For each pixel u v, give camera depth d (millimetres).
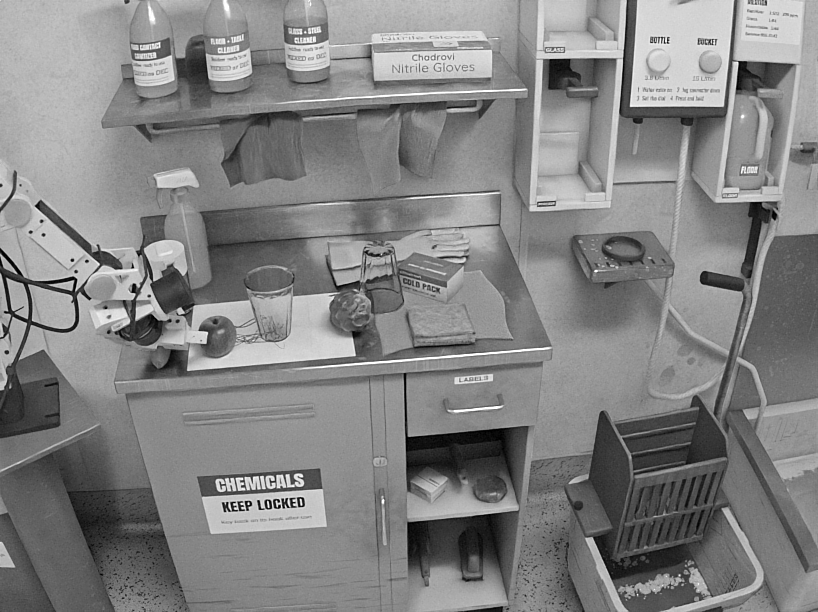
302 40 1531
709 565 1962
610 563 2055
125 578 2233
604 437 1874
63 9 1585
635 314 2143
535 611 2126
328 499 1735
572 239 1985
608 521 1882
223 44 1499
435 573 2106
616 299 2111
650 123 1844
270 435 1626
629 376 2254
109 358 2062
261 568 1838
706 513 1859
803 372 2317
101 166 1787
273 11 1645
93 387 2105
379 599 1936
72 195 1816
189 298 1370
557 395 2263
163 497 1693
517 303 1682
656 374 2261
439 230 1928
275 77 1624
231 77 1536
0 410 1317
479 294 1710
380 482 1722
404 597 1940
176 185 1645
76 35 1620
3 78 1646
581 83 1780
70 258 1254
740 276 2111
